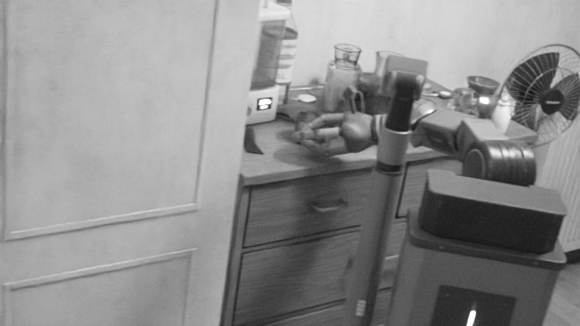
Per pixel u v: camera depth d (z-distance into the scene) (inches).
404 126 55.51
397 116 55.22
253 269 74.23
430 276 53.06
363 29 94.52
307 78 93.05
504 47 108.57
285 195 72.71
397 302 54.90
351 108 70.62
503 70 110.29
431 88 97.09
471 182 53.60
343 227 78.27
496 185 53.71
